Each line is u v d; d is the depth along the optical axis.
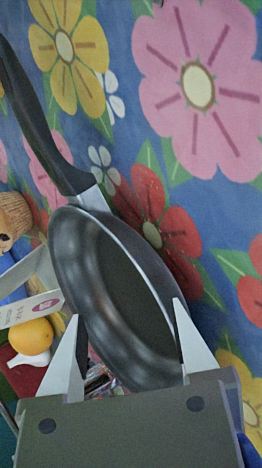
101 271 0.541
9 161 0.643
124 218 0.462
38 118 0.408
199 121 0.325
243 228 0.336
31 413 0.182
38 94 0.495
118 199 0.455
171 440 0.162
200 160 0.341
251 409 0.426
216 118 0.312
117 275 0.512
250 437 0.449
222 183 0.334
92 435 0.169
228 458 0.152
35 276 0.766
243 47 0.270
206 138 0.327
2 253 0.646
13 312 0.652
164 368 0.502
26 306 0.651
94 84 0.406
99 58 0.384
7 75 0.413
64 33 0.409
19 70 0.398
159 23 0.315
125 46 0.352
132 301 0.509
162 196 0.397
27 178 0.616
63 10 0.395
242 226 0.336
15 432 1.170
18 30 0.472
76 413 0.179
